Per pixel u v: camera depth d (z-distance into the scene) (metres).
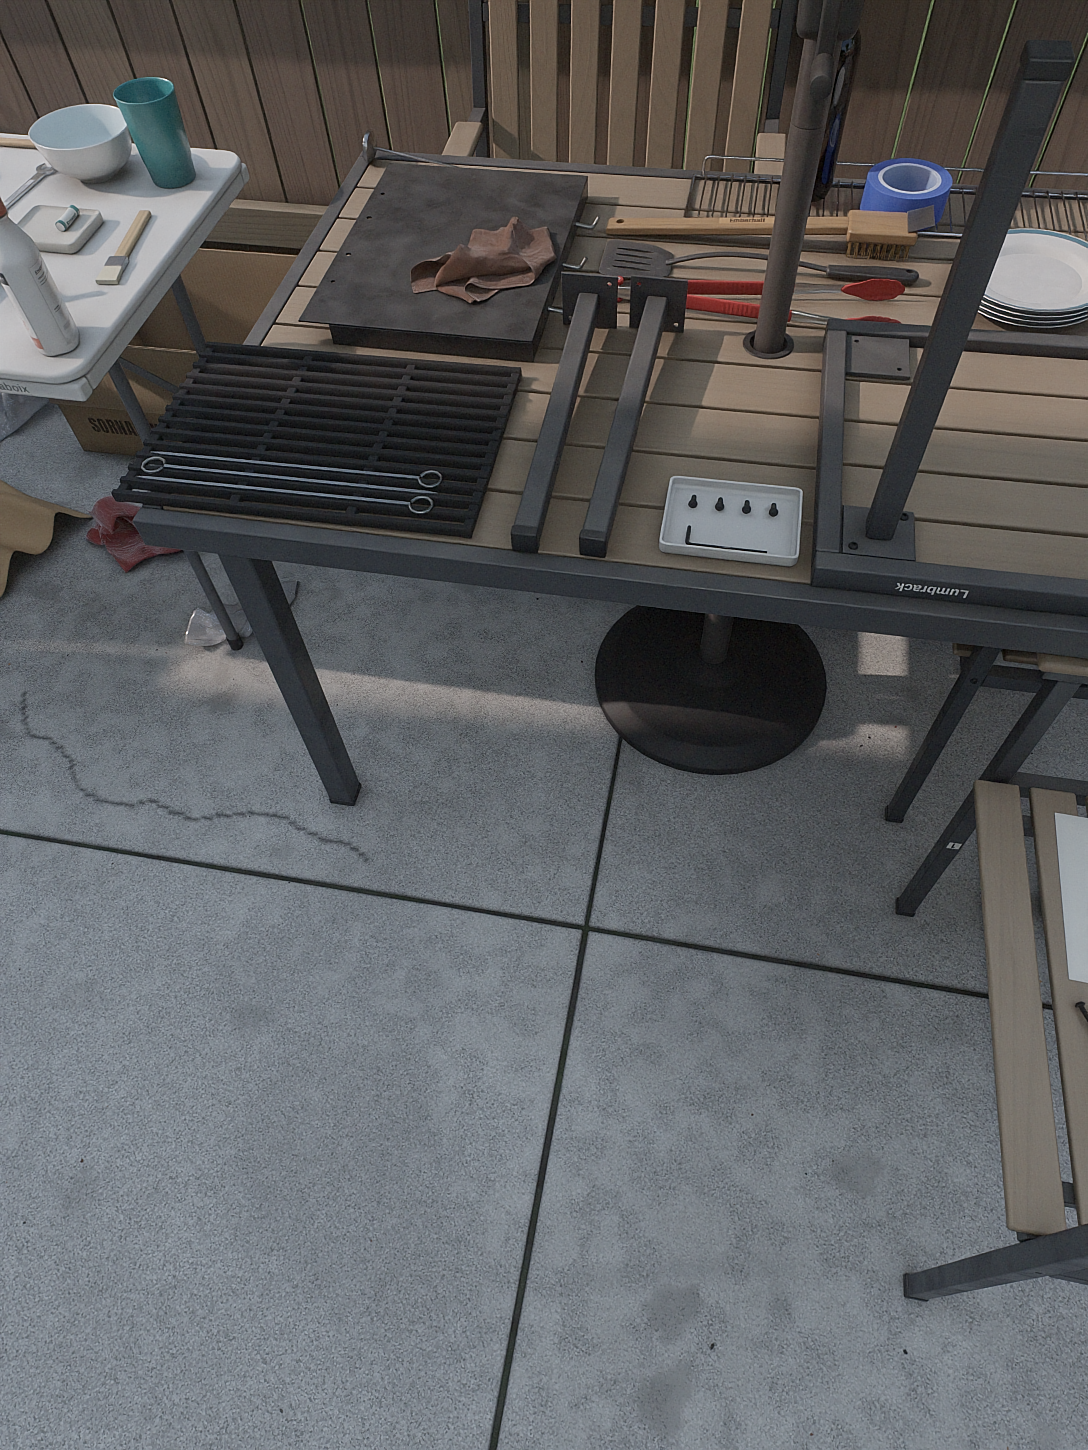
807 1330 1.222
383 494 1.068
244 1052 1.444
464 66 1.918
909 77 1.795
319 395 1.171
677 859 1.606
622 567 1.009
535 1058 1.425
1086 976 1.034
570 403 1.109
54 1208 1.330
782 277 1.135
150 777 1.733
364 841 1.644
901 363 1.156
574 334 1.173
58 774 1.743
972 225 0.716
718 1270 1.262
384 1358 1.219
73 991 1.507
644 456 1.112
